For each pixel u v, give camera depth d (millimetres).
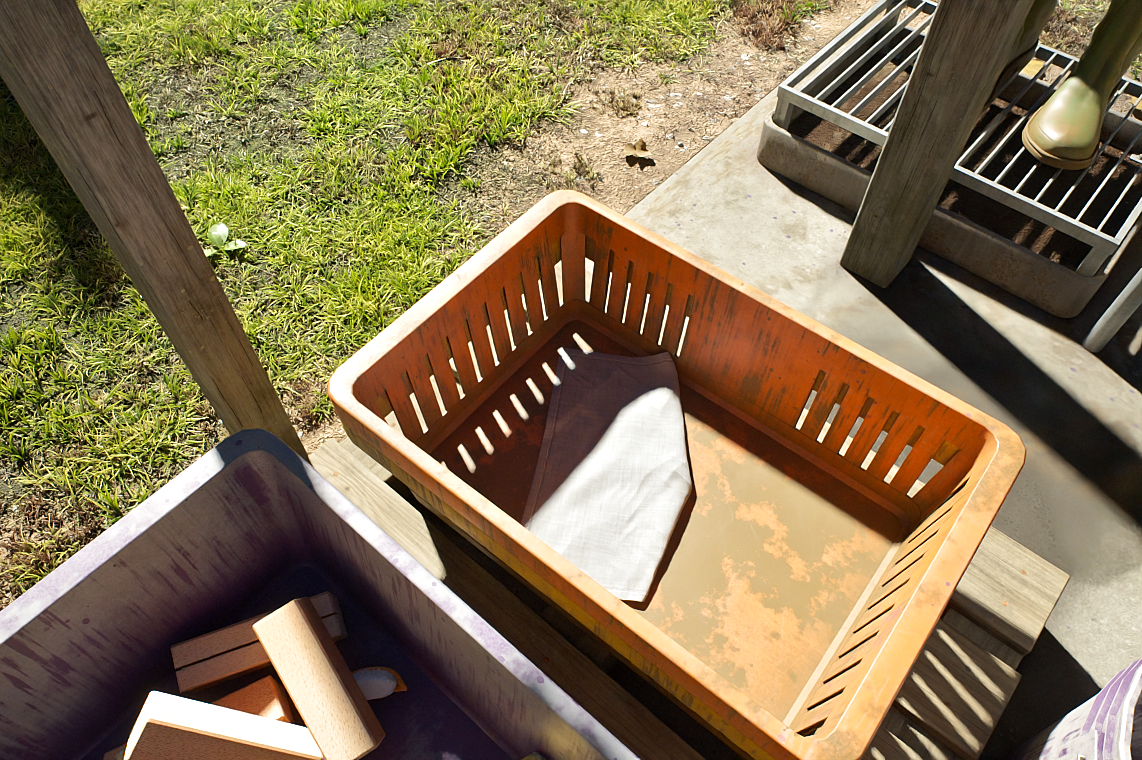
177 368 1261
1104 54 1283
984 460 814
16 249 1396
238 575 815
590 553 918
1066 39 1772
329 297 1350
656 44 1770
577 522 941
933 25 1040
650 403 1027
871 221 1296
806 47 1775
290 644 735
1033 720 972
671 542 932
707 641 867
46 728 718
